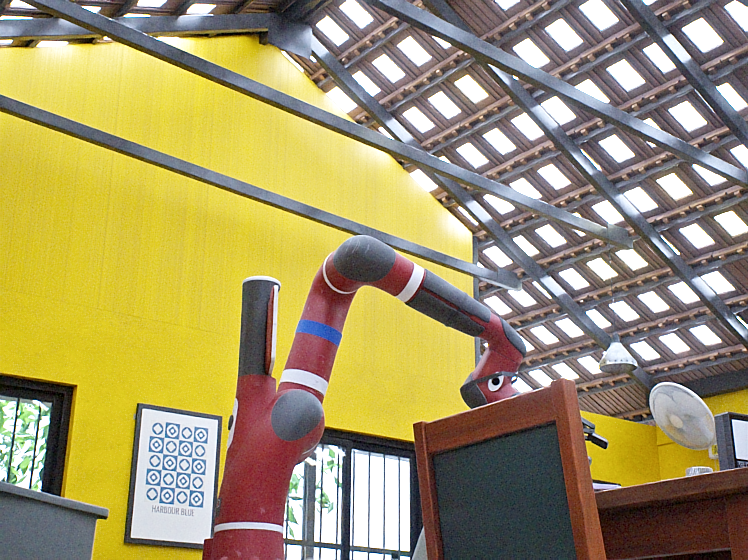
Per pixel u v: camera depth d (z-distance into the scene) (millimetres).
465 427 2124
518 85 6974
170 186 6853
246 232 7083
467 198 7919
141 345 6439
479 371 2619
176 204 6842
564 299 8264
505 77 6916
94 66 6786
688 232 7431
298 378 2546
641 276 7906
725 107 6415
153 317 6534
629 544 2170
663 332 8179
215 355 6701
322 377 2567
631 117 5828
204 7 6997
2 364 5949
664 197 7277
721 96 6421
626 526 2184
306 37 7367
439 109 7541
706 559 2699
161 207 6775
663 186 7221
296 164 7474
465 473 2122
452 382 7732
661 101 6654
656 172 7065
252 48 7536
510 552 2008
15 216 6223
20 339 6042
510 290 8638
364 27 7270
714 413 8417
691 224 7344
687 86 6518
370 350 7394
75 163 6526
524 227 7955
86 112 6664
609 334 8532
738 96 6488
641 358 8602
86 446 6086
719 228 7267
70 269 6320
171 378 6490
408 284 2537
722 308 7661
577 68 6740
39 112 6033
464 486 2121
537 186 7679
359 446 7231
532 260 8164
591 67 6670
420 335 7683
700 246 7491
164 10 6769
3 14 6047
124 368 6339
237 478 2250
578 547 1866
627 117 5807
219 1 6927
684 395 8060
